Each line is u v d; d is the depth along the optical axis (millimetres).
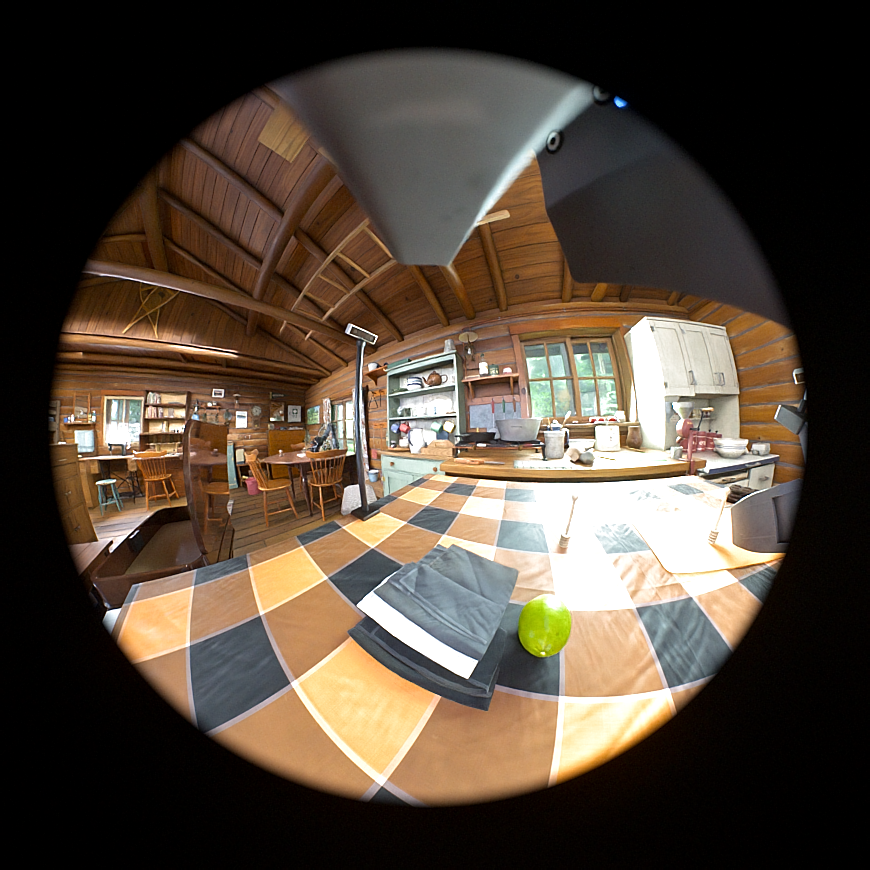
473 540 269
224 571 85
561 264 679
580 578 117
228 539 291
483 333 1295
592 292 756
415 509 415
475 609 113
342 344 2051
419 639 83
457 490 541
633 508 196
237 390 1986
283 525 1196
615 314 666
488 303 1260
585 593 92
